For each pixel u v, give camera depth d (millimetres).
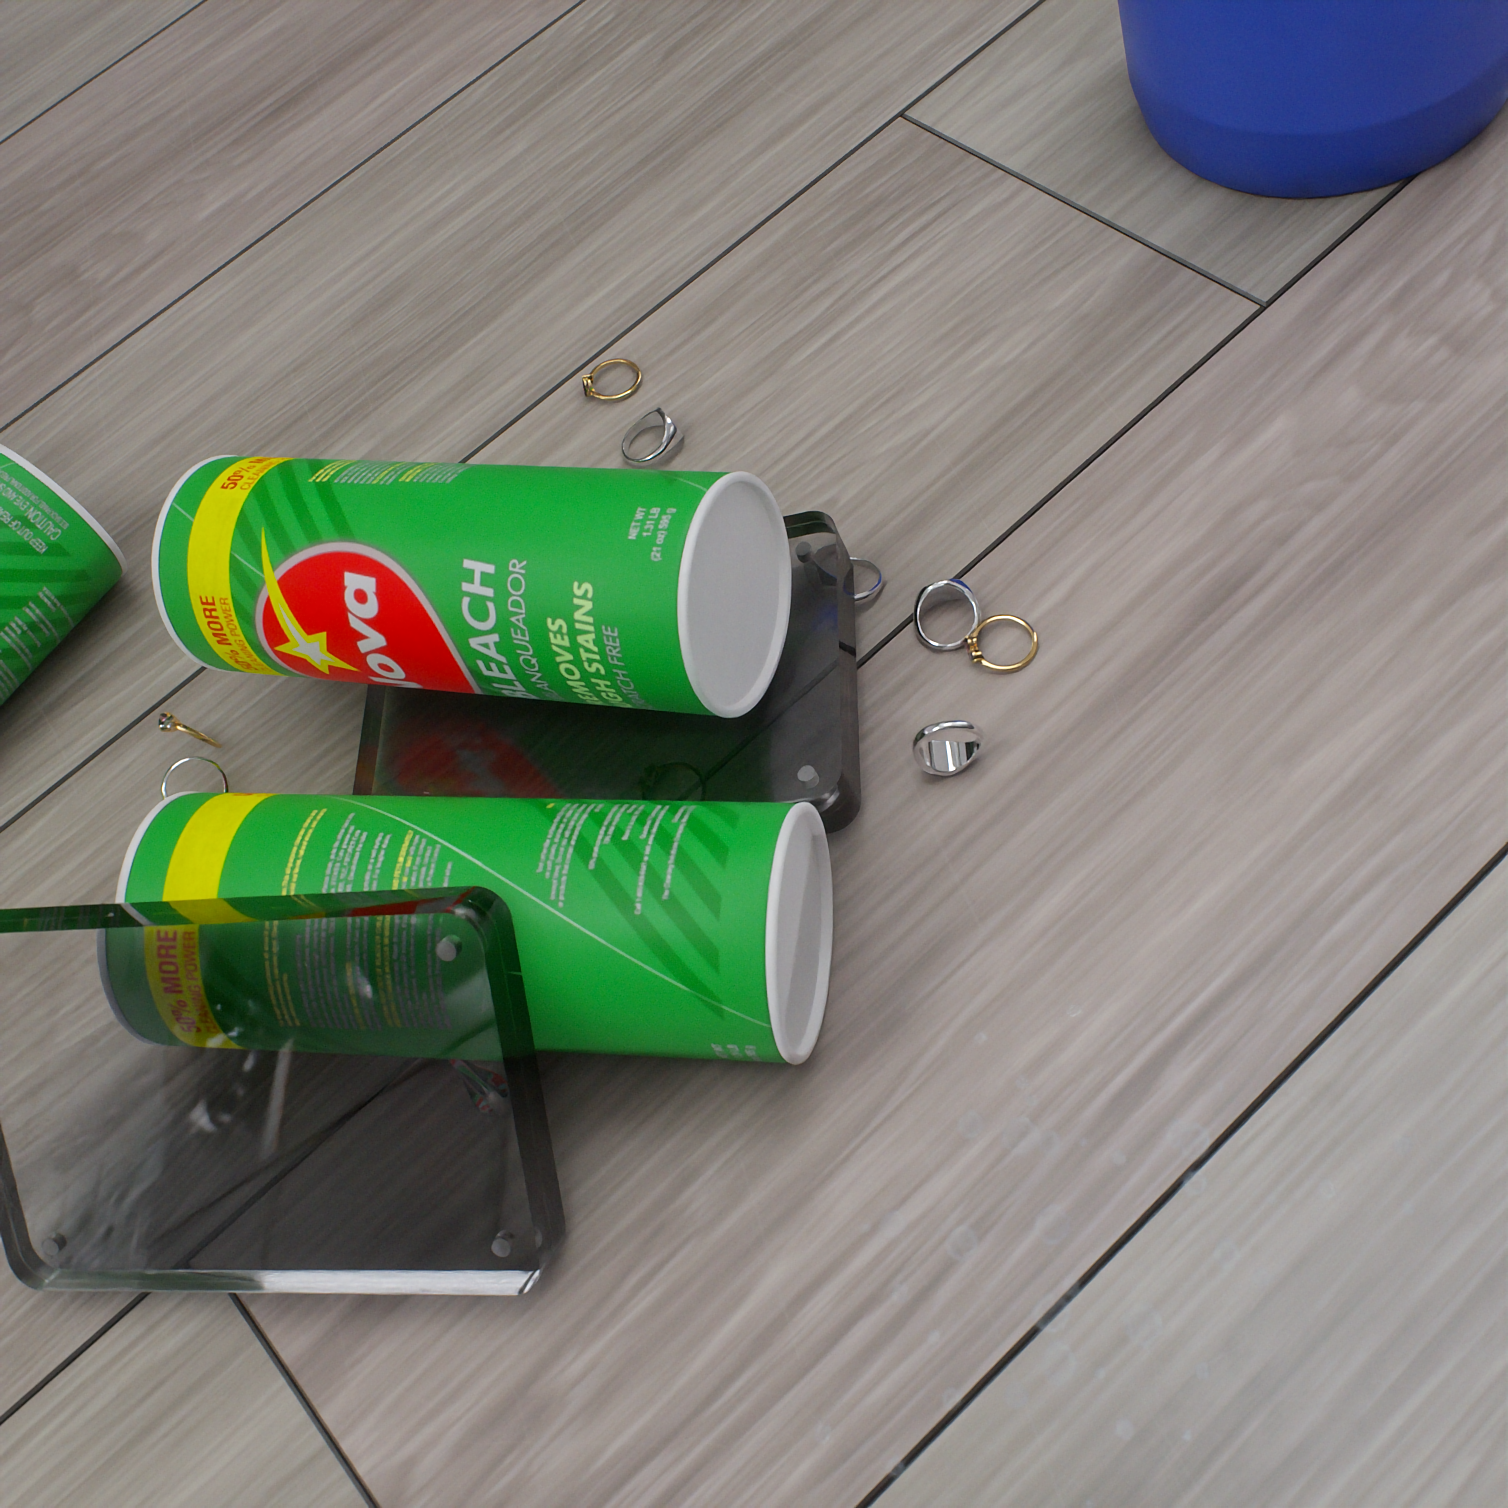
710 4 762
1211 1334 424
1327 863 482
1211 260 612
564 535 486
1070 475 576
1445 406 555
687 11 763
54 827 598
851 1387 437
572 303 679
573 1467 443
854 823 524
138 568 657
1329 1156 440
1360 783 492
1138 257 621
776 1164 473
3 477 601
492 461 643
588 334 667
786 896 460
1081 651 538
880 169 678
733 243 675
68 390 724
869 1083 479
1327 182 606
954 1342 437
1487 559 521
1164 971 476
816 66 721
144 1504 464
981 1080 472
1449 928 464
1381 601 522
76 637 645
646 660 481
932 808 520
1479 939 460
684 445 624
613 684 493
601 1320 461
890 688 547
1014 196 652
